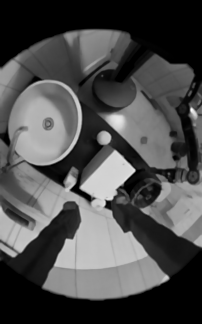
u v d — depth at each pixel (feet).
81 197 1.543
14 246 0.267
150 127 3.683
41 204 0.873
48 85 0.696
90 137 1.351
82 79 2.532
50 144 1.247
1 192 0.343
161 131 3.795
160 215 4.005
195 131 0.592
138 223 0.166
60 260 0.446
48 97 0.930
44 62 0.602
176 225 2.503
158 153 4.319
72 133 1.195
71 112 1.081
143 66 1.614
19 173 0.925
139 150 4.141
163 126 3.680
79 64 1.499
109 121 3.473
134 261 0.778
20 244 0.332
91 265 0.540
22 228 0.478
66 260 0.479
